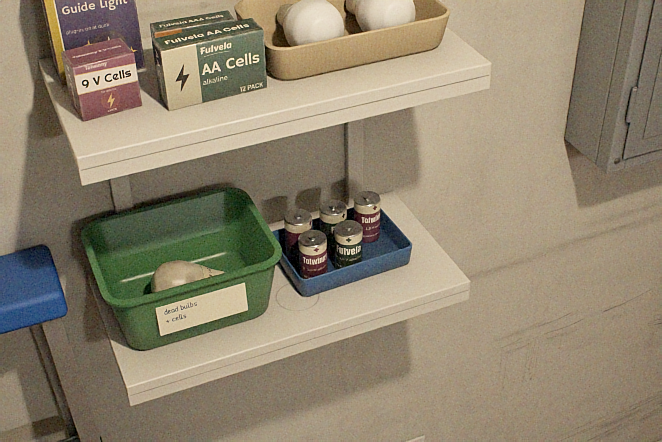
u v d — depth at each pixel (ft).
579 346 5.432
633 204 4.891
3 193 3.370
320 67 2.970
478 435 5.527
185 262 3.442
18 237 3.499
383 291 3.589
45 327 3.331
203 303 3.273
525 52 4.000
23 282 3.312
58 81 3.001
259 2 3.196
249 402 4.542
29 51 3.113
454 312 4.790
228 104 2.861
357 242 3.568
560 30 4.011
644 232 5.068
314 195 3.972
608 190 4.744
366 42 2.976
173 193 3.673
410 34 3.029
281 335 3.403
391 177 4.092
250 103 2.863
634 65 3.826
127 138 2.711
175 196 3.685
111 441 4.308
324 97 2.886
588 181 4.641
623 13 3.760
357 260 3.622
